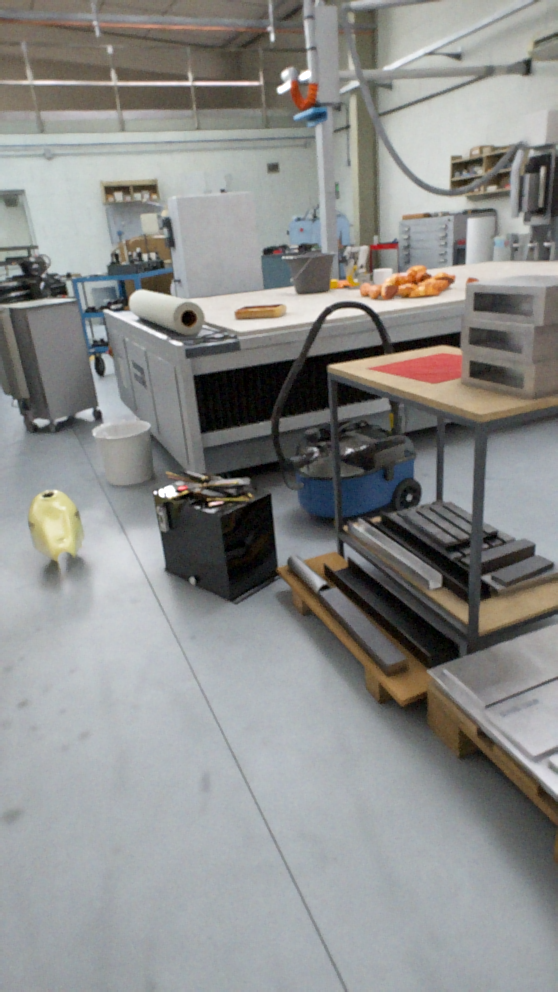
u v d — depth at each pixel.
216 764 1.585
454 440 3.723
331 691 1.796
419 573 1.948
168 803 1.489
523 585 1.887
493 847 1.323
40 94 13.215
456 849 1.324
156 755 1.629
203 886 1.295
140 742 1.676
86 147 10.108
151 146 10.459
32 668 2.014
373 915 1.214
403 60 8.540
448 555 2.054
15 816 1.495
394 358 2.157
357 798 1.458
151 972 1.156
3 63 12.826
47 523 2.577
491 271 4.733
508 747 1.325
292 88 6.090
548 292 1.449
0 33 12.664
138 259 6.117
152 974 1.153
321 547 2.610
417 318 3.250
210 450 3.178
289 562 2.245
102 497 3.339
